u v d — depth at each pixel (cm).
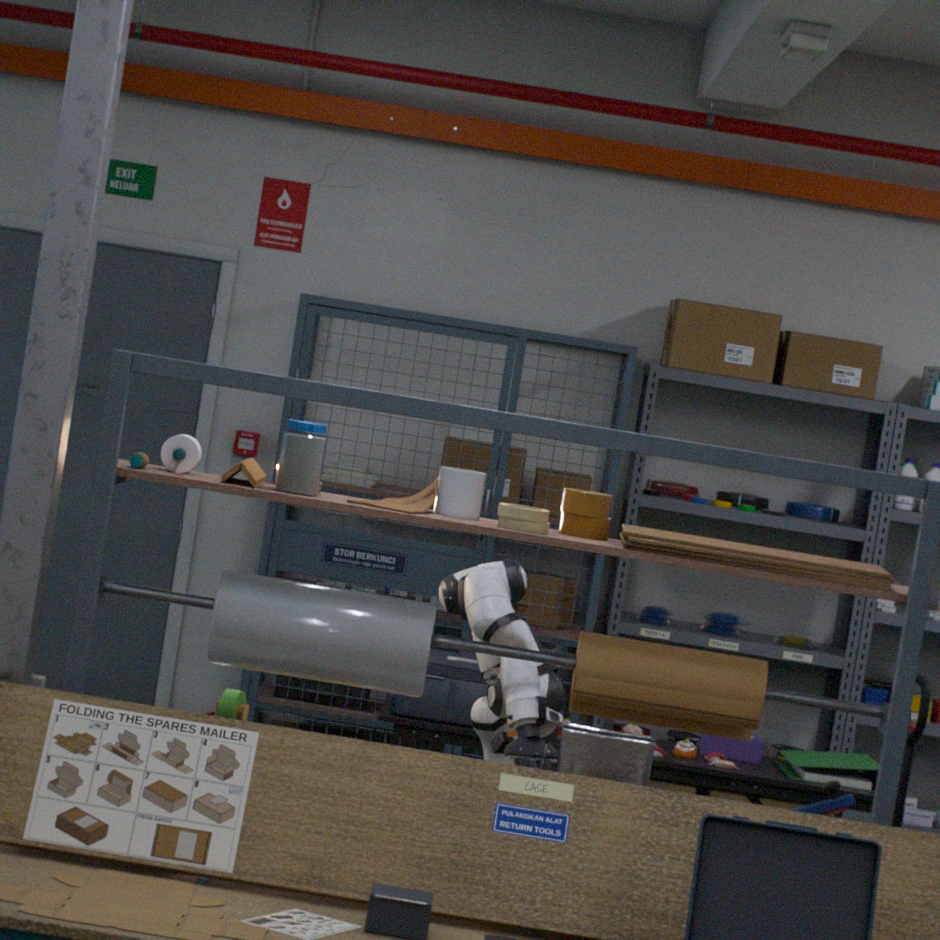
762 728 1061.6
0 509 1065.7
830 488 1056.4
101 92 578.6
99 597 596.1
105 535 584.5
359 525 1062.0
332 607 591.1
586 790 567.4
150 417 1062.4
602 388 1057.0
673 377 1011.4
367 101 1046.7
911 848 565.6
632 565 1059.9
